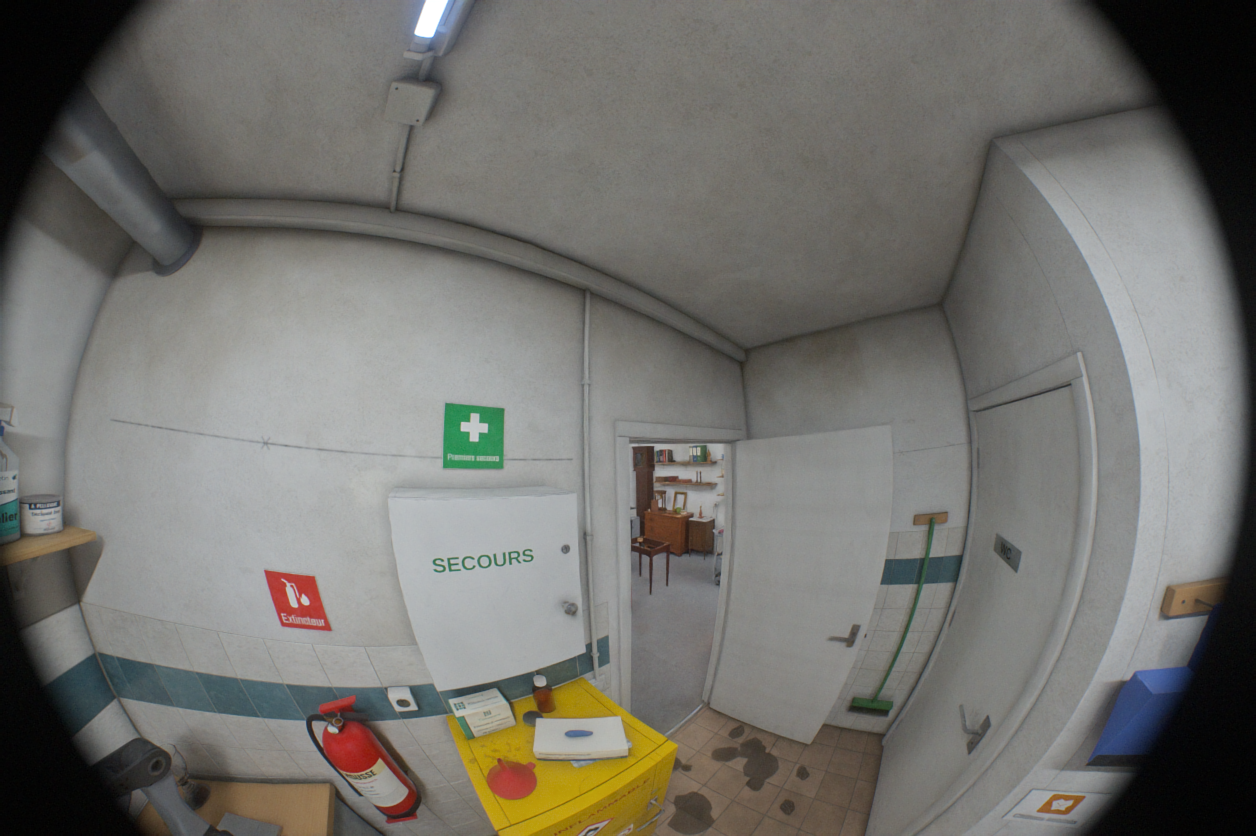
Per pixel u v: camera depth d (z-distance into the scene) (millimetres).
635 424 901
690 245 709
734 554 1339
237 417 181
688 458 5231
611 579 772
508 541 458
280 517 237
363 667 250
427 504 375
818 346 1198
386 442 447
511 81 192
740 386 1527
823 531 942
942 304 584
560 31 107
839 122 186
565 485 723
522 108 259
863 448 850
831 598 815
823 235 544
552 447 714
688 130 324
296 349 301
